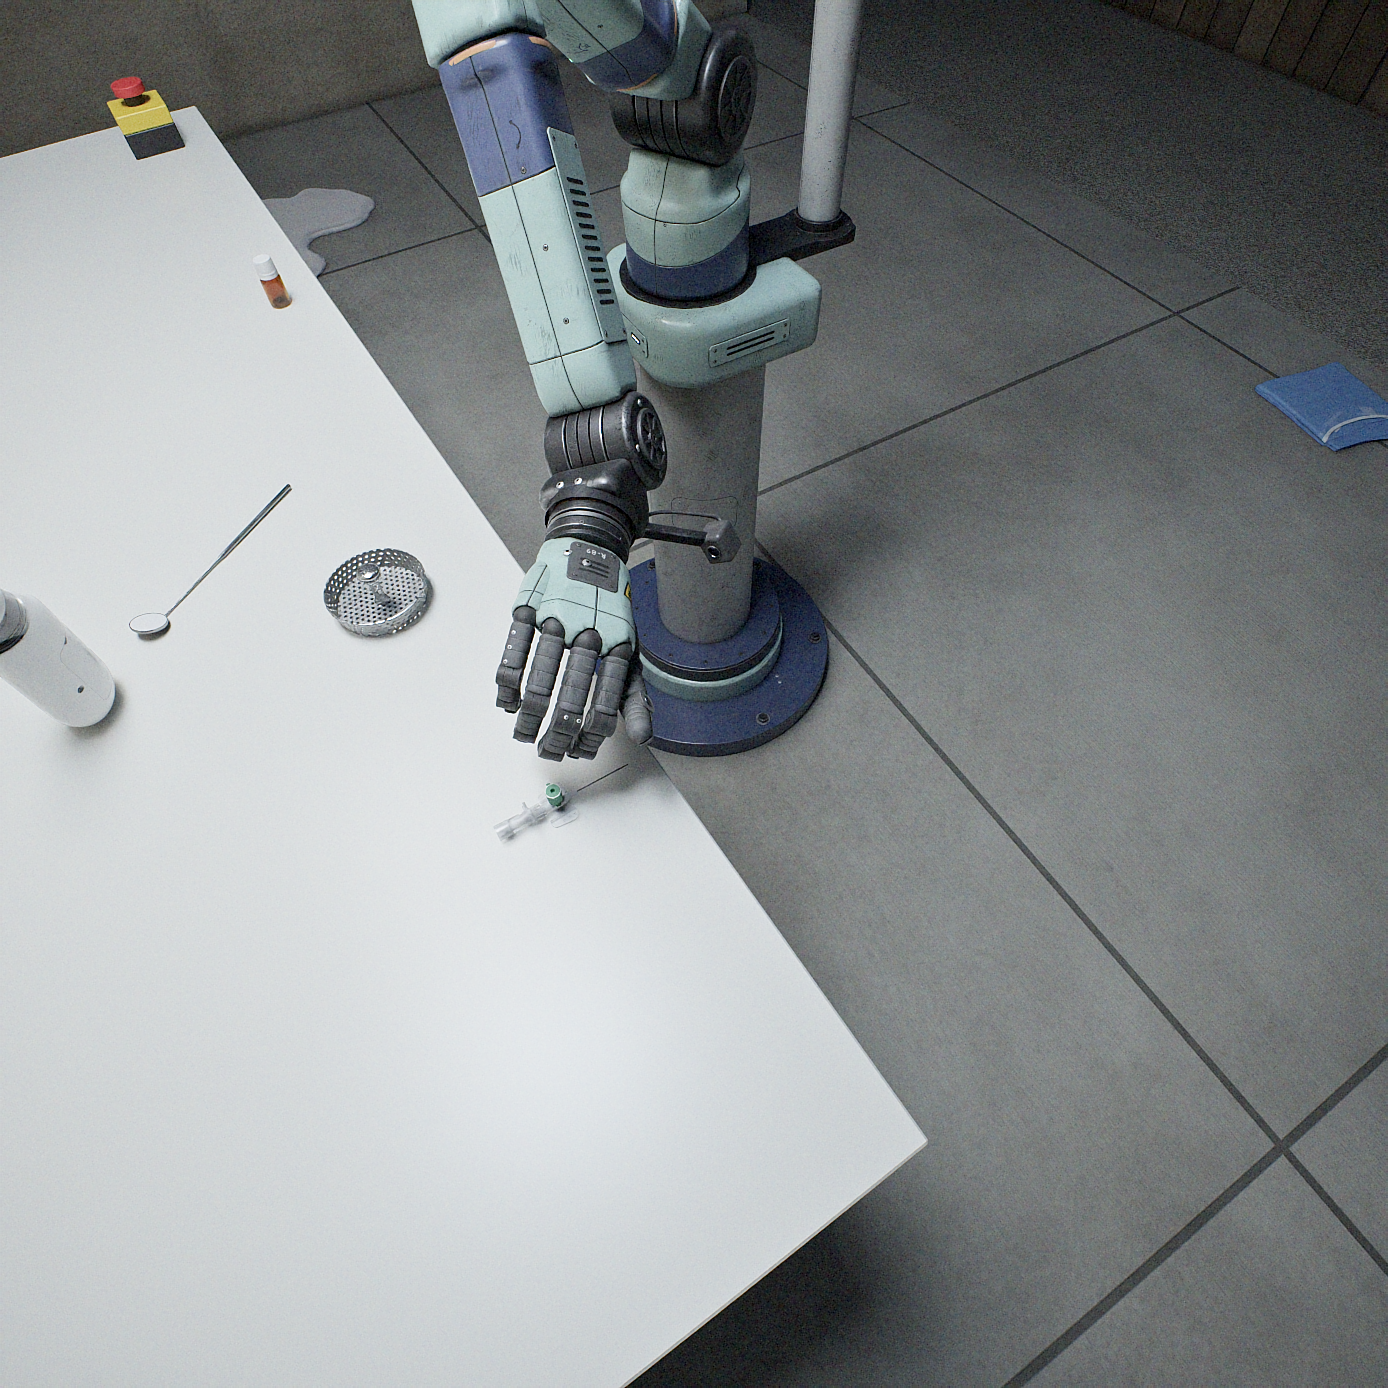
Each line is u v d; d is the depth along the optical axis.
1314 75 3.193
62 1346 0.392
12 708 0.605
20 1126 0.448
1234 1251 1.069
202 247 0.976
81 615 0.655
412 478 0.738
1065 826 1.416
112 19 2.612
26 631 0.514
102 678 0.579
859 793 1.458
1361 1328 1.018
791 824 1.426
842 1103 0.450
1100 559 1.759
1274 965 1.277
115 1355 0.390
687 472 1.145
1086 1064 1.203
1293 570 1.735
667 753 1.509
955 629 1.659
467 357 2.200
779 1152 0.437
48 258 0.971
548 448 0.596
